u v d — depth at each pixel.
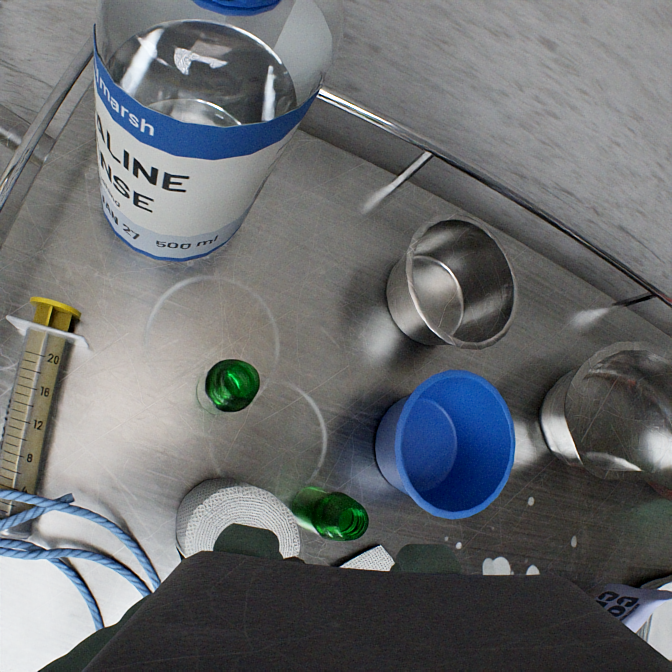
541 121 0.285
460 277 0.304
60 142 0.237
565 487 0.312
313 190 0.285
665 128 0.248
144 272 0.242
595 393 0.336
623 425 0.343
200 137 0.140
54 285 0.225
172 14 0.112
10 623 0.184
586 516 0.315
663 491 0.329
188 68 0.115
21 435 0.188
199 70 0.116
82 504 0.211
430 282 0.300
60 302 0.224
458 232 0.278
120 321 0.234
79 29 0.296
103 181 0.198
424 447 0.278
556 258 0.425
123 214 0.205
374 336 0.281
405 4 0.235
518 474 0.299
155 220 0.197
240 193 0.191
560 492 0.310
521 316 0.323
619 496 0.331
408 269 0.248
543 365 0.322
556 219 0.286
